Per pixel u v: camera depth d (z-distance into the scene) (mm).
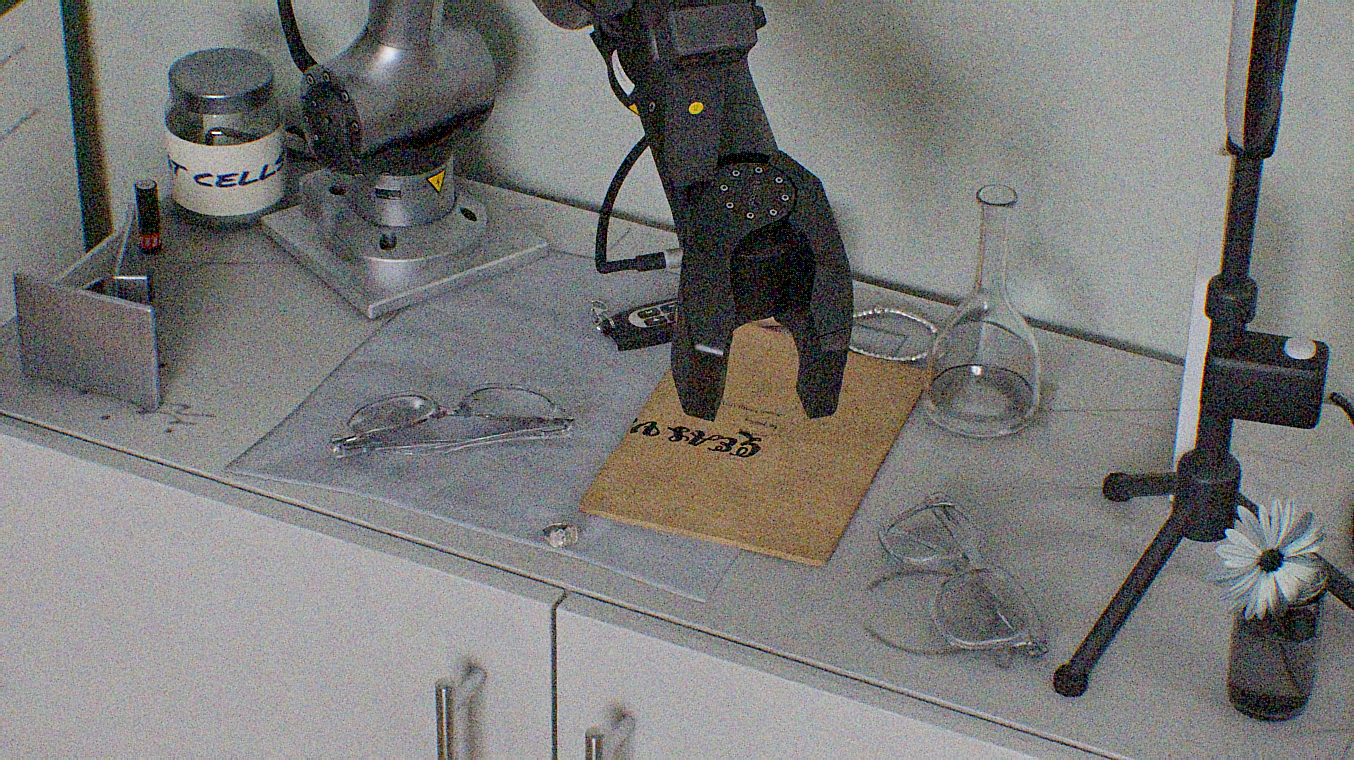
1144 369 1989
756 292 1696
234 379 1967
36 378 1965
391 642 1856
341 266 2055
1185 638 1765
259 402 1946
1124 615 1728
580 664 1797
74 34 2248
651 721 1794
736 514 1847
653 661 1770
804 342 1667
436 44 2001
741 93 1741
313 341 2004
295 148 2206
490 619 1811
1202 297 1786
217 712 1956
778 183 1686
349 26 2178
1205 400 1701
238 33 2226
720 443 1907
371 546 1829
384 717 1891
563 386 1964
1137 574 1731
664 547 1827
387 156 2013
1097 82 1941
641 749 1809
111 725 2008
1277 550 1620
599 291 2056
